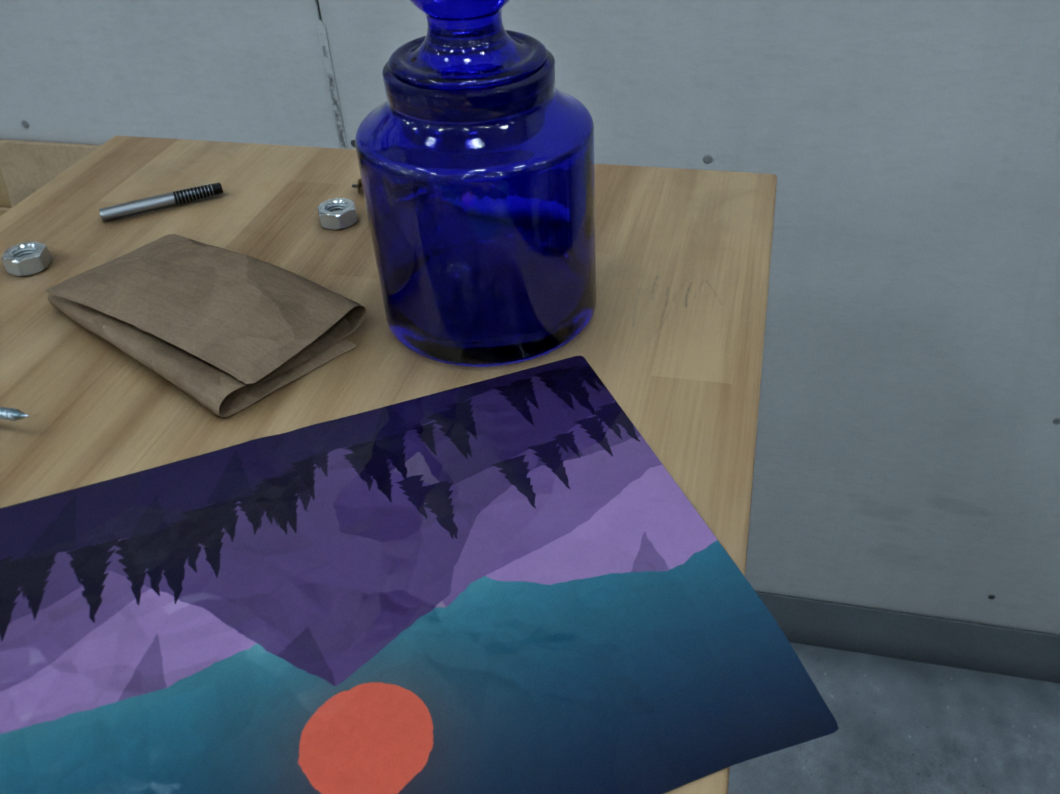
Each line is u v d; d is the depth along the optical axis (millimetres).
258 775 291
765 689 311
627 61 922
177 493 393
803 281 1027
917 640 1329
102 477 405
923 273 991
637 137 968
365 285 521
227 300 469
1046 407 1057
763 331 473
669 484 387
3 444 425
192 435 425
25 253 553
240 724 306
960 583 1250
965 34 841
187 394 449
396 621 337
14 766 297
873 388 1092
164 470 405
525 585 348
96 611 345
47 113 1111
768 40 881
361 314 486
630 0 887
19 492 399
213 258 505
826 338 1065
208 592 350
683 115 943
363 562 359
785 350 1087
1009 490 1139
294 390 448
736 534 364
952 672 1341
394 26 953
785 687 313
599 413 425
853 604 1320
